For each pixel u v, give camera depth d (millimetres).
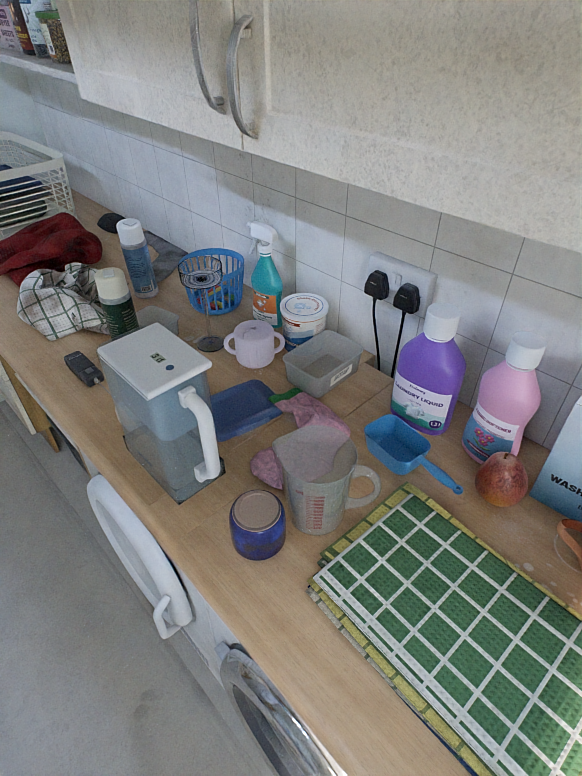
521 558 737
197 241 1485
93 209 1854
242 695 1035
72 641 1522
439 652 617
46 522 1851
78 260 1439
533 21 380
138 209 1675
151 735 1335
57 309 1204
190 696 1403
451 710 569
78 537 1799
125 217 1780
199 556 743
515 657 614
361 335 1134
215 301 1234
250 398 1003
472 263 843
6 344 1178
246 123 628
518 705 574
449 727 566
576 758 537
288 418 972
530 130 413
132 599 1619
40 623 1566
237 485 845
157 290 1354
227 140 694
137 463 886
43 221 1541
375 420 895
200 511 805
